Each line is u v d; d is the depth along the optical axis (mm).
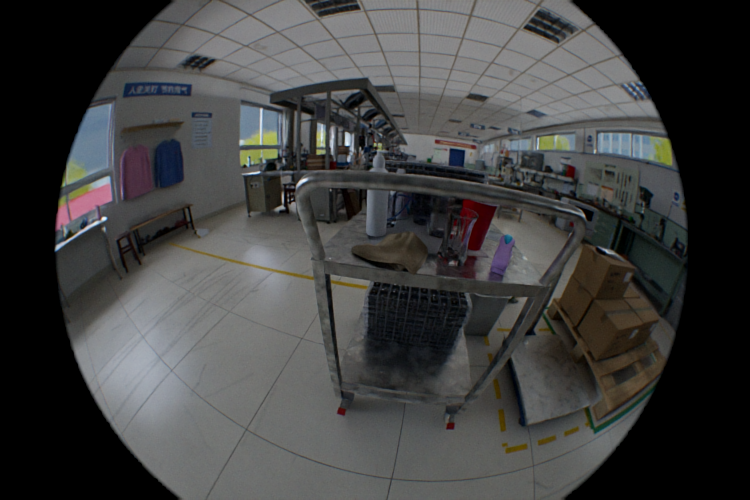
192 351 783
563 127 3348
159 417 344
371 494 342
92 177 688
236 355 855
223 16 774
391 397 574
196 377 650
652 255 1009
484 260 415
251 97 3365
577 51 700
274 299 1331
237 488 245
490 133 7928
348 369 672
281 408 647
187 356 740
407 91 4342
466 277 351
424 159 12881
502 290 342
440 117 6846
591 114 1927
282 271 1676
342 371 662
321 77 3430
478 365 876
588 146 2566
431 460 463
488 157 10169
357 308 1315
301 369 858
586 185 2876
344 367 679
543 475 226
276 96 2234
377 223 488
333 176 265
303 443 518
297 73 3058
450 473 395
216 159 3034
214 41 1172
